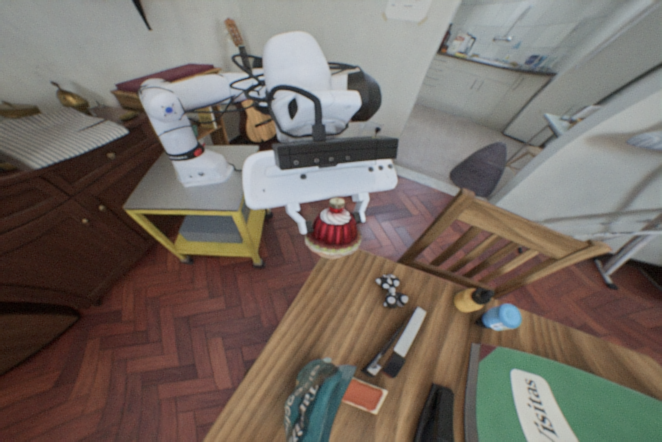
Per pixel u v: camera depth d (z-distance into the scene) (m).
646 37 1.693
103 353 0.848
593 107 1.085
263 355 0.340
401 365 0.270
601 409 0.283
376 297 0.414
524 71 1.983
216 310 1.048
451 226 1.475
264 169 0.247
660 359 0.984
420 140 2.198
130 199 0.696
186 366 0.869
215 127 1.347
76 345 0.854
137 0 0.765
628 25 1.674
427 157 1.995
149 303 1.032
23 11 0.638
